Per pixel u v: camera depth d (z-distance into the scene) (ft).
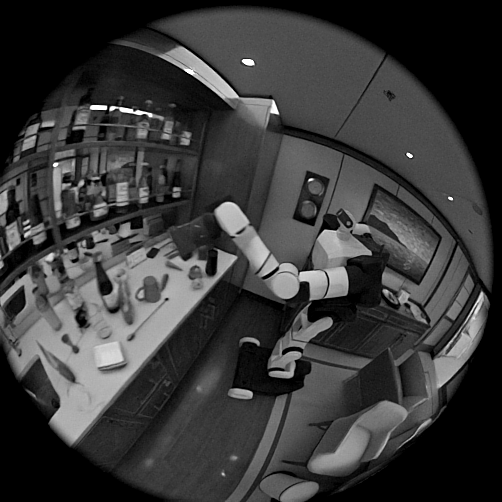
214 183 3.472
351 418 1.395
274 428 2.494
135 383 1.327
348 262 1.382
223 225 1.418
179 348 2.494
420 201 2.749
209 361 4.194
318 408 2.993
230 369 4.097
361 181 3.646
